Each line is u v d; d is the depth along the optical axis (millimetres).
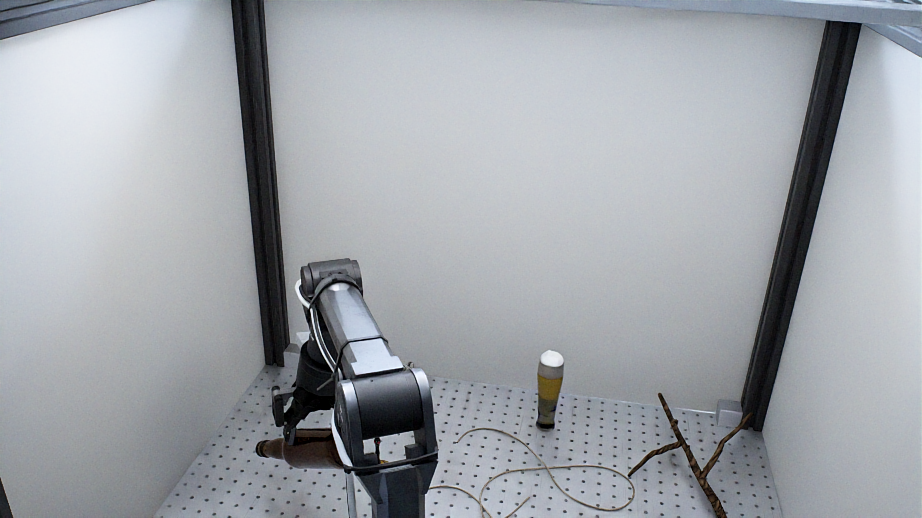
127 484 1087
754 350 1353
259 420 1385
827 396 1058
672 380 1427
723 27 1149
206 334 1281
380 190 1373
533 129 1273
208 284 1269
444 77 1263
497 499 1225
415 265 1425
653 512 1207
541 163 1295
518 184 1319
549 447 1342
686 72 1187
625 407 1451
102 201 964
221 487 1229
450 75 1260
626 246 1330
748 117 1198
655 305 1368
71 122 888
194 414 1268
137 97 1013
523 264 1383
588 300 1389
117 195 994
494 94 1260
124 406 1061
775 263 1277
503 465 1297
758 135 1207
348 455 732
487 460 1307
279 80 1320
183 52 1113
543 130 1270
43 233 862
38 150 839
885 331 882
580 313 1403
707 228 1289
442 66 1256
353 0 1237
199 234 1221
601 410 1443
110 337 1012
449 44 1239
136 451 1103
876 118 983
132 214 1032
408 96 1289
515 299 1416
